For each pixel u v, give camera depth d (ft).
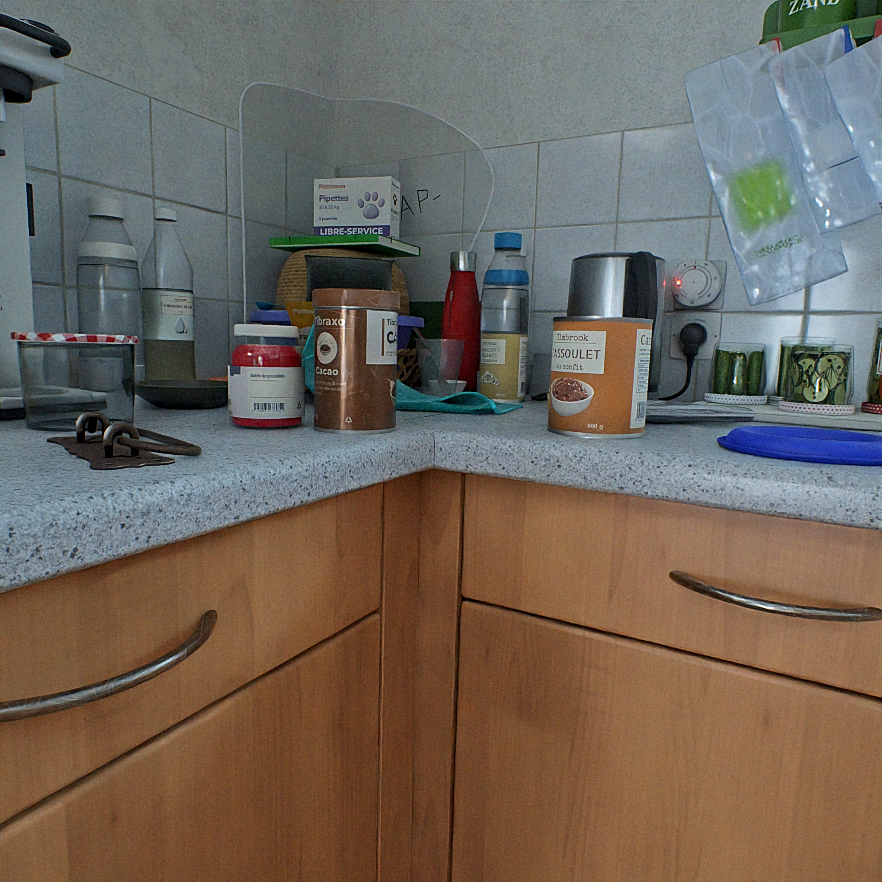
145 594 1.421
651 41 3.632
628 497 2.022
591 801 2.196
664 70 3.615
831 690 1.816
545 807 2.285
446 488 2.341
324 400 2.062
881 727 1.753
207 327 3.887
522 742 2.302
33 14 2.934
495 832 2.399
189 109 3.674
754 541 1.858
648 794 2.095
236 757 1.708
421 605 2.451
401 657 2.386
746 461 1.778
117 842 1.421
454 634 2.393
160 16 3.467
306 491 1.670
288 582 1.816
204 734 1.605
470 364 3.942
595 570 2.100
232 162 3.927
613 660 2.103
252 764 1.763
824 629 1.795
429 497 2.381
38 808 1.275
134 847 1.460
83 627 1.304
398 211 3.986
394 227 3.942
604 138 3.782
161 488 1.309
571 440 2.075
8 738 1.198
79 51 3.124
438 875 2.551
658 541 1.991
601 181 3.817
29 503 1.116
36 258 3.015
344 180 3.904
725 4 3.437
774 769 1.899
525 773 2.309
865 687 1.762
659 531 1.986
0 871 1.209
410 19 4.339
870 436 1.964
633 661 2.071
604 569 2.085
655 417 2.609
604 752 2.153
